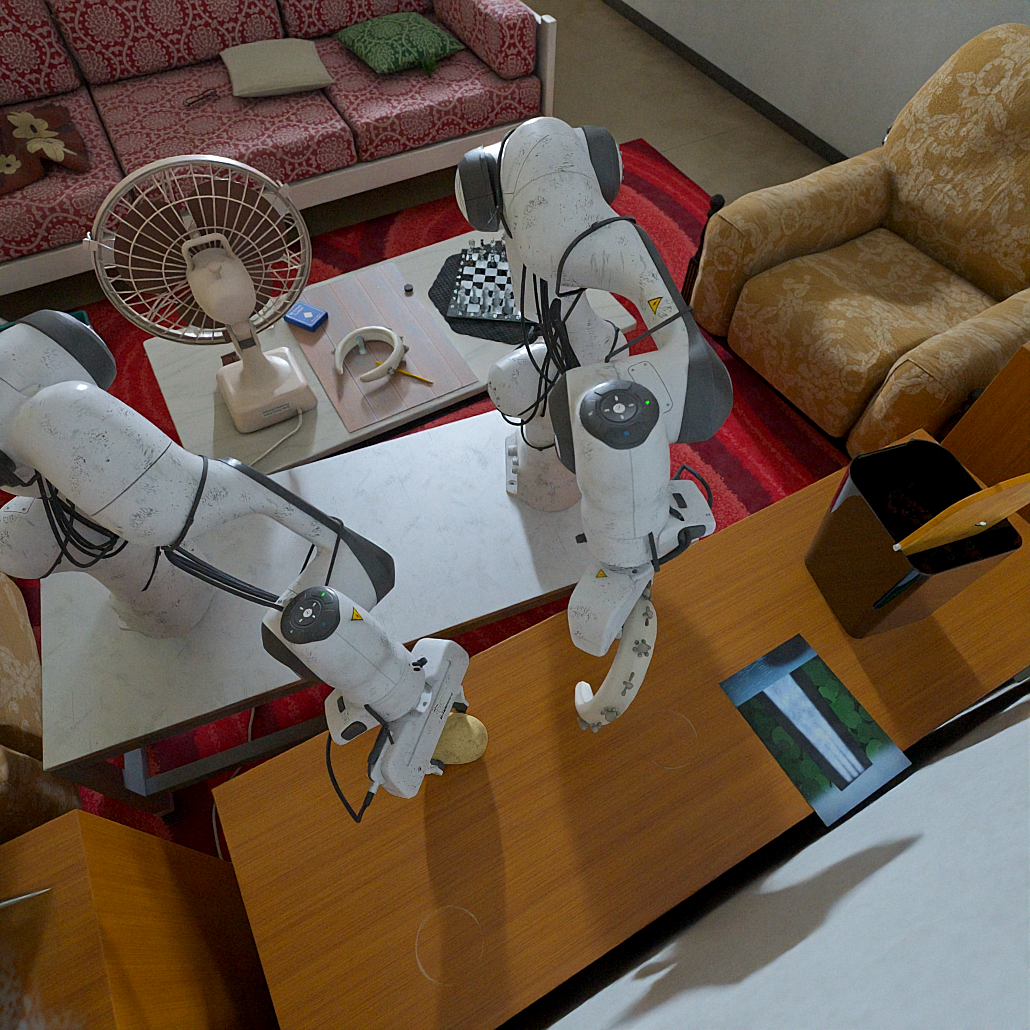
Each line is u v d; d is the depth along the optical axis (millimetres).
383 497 1419
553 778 950
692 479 2068
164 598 1178
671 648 1056
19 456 670
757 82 3198
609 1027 560
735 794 941
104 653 1227
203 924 961
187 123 2345
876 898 413
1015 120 1882
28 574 944
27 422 637
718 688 1023
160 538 703
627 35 3682
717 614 1088
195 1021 815
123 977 708
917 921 321
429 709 855
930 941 285
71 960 689
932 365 1655
